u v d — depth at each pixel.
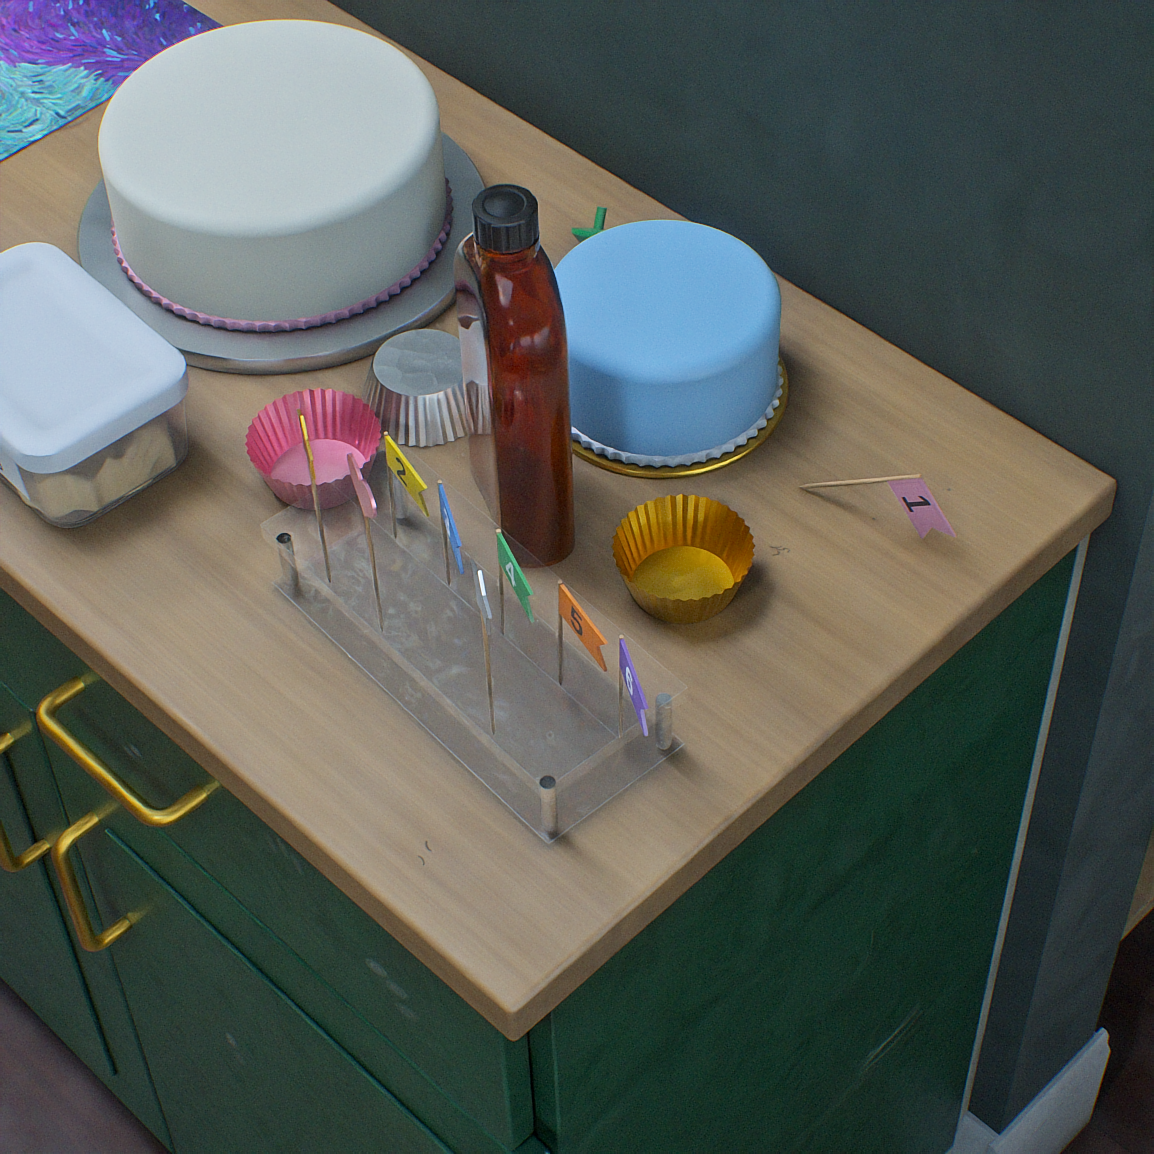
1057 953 1.619
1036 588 1.283
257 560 1.238
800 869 1.249
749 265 1.271
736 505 1.253
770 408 1.286
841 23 1.218
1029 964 1.611
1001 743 1.382
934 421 1.291
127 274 1.377
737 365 1.231
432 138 1.336
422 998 1.175
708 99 1.336
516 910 1.086
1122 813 1.547
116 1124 1.971
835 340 1.337
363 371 1.332
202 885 1.356
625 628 1.198
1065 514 1.241
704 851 1.112
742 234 1.384
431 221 1.362
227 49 1.392
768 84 1.289
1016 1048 1.691
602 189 1.434
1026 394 1.275
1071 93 1.126
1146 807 1.584
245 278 1.311
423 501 1.164
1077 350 1.225
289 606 1.215
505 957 1.069
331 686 1.179
